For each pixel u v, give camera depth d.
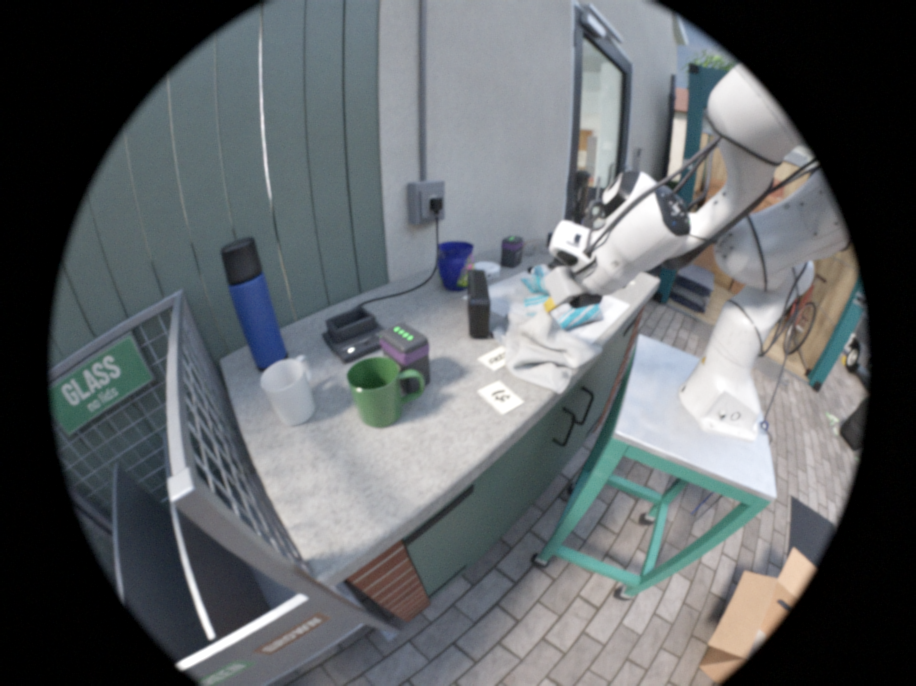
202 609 0.245
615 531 1.035
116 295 0.349
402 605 0.627
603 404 1.269
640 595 0.798
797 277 0.278
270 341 0.527
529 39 0.709
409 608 0.689
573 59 0.904
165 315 0.457
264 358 0.534
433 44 0.545
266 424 0.452
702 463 0.414
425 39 0.509
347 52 0.439
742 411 0.433
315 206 0.628
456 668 0.658
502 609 0.830
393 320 0.712
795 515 0.841
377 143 0.644
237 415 0.463
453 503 0.503
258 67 0.340
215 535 0.170
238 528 0.188
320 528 0.324
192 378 0.337
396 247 0.848
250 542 0.200
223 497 0.688
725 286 3.309
